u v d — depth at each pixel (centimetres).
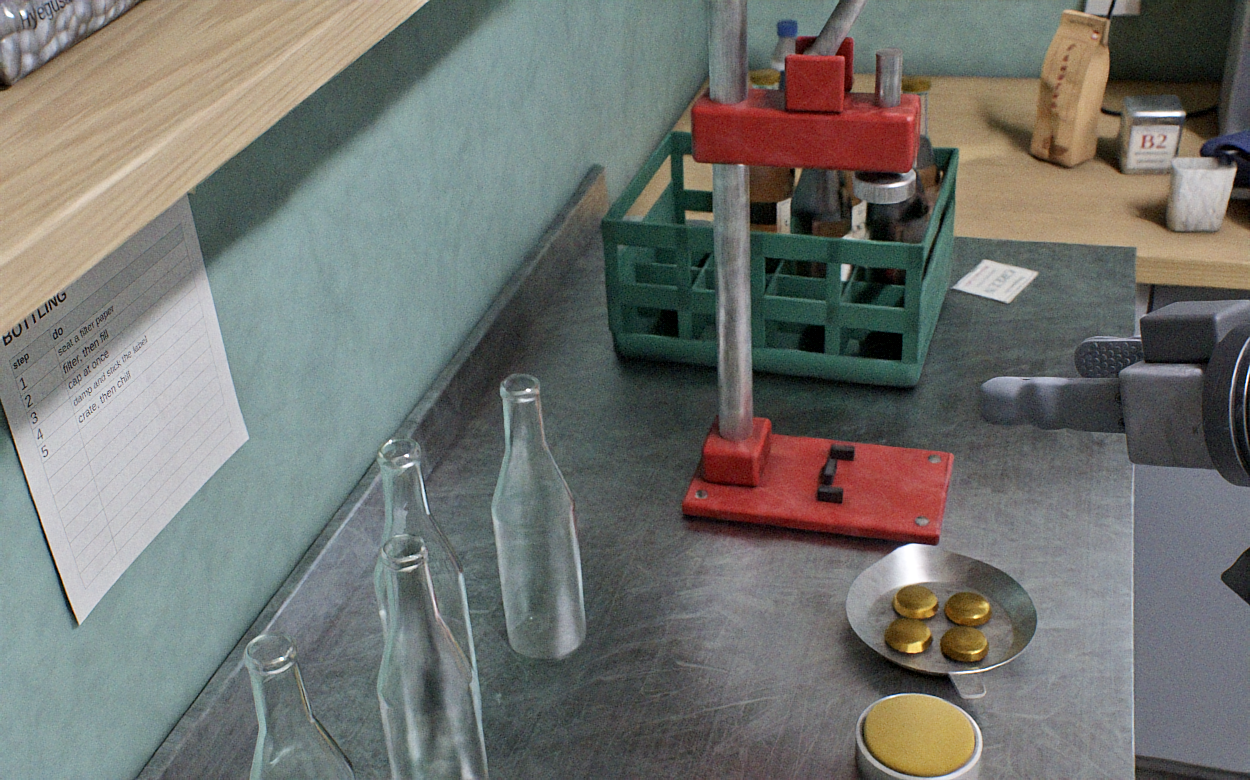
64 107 52.8
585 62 167.7
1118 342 76.6
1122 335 144.5
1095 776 97.4
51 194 46.2
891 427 133.5
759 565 117.9
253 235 102.1
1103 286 153.1
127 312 88.9
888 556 115.0
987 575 113.2
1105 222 172.2
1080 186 180.9
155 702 96.5
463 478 131.0
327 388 114.8
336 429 117.0
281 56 56.4
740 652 109.4
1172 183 166.0
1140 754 205.4
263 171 102.6
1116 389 67.4
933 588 114.0
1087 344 78.0
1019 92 208.3
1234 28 187.2
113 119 51.5
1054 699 103.5
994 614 111.1
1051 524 120.1
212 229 97.2
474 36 136.1
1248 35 178.0
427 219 129.9
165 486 94.5
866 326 136.3
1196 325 63.6
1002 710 102.9
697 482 125.7
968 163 189.0
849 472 125.5
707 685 106.7
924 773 94.6
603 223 139.6
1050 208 176.3
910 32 214.6
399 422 128.4
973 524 120.7
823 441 129.7
